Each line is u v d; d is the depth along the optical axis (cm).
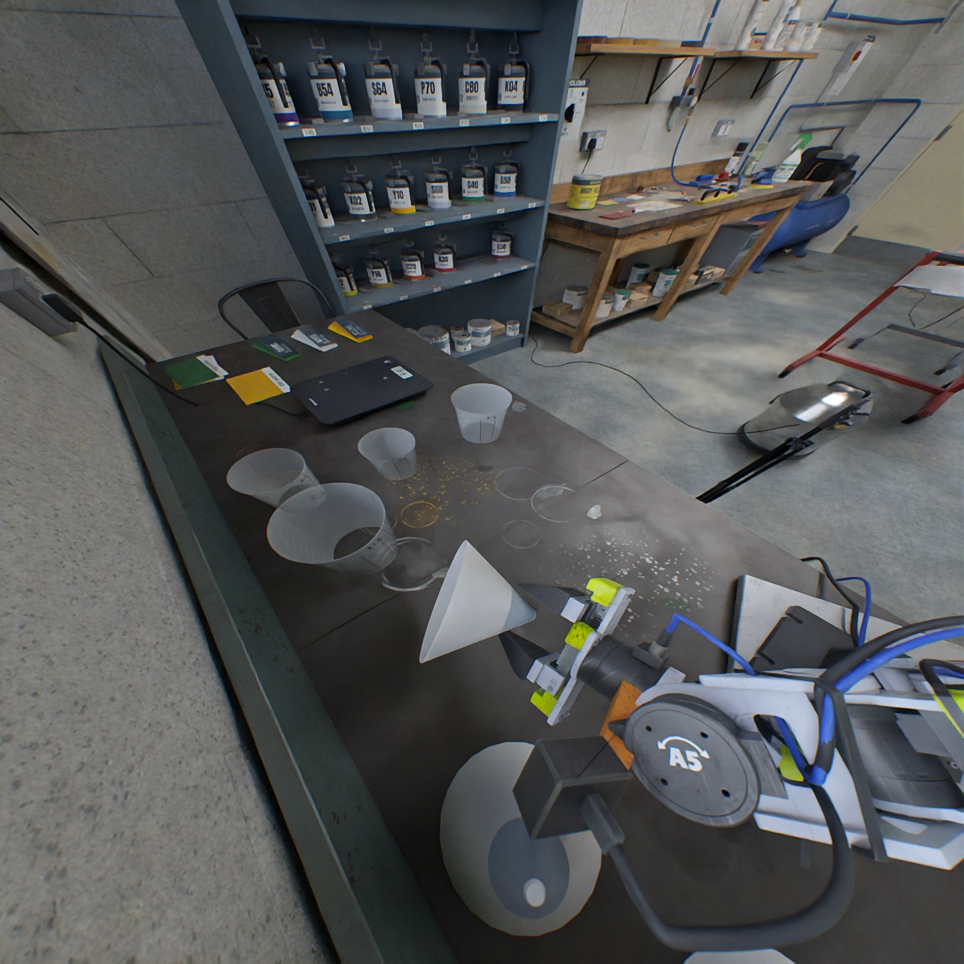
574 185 175.6
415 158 145.5
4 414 34.3
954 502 152.7
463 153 153.7
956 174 289.4
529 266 189.5
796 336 252.8
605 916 27.4
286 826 26.6
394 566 47.5
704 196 190.6
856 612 40.0
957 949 26.2
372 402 67.8
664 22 157.6
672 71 177.5
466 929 27.0
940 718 16.3
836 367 225.1
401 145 127.2
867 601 41.7
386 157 139.9
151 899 17.1
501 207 154.8
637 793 32.1
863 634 38.3
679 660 39.5
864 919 27.2
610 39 141.3
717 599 44.1
